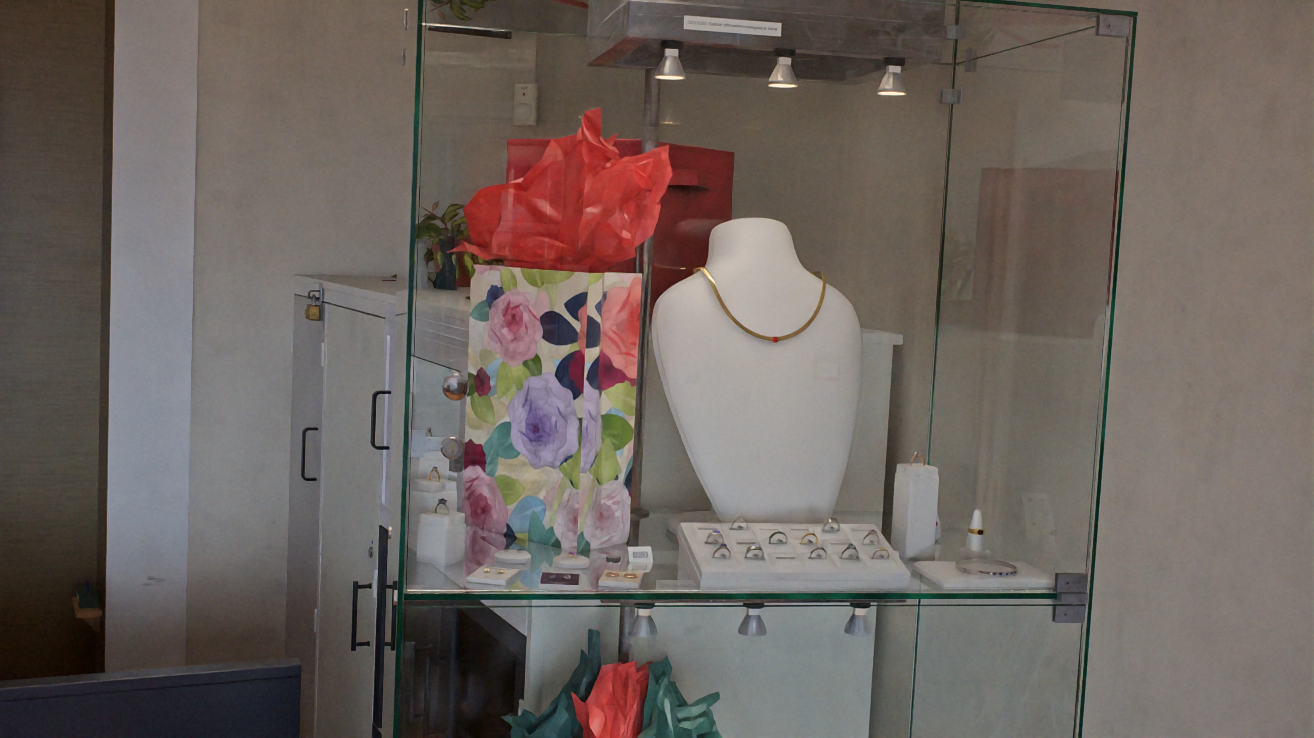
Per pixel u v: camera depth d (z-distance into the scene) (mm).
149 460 3565
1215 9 1777
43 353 3684
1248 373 1728
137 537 3571
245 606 3707
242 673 2409
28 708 2274
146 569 3588
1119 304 1921
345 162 3702
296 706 2456
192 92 3521
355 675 3081
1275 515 1691
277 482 3710
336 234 3710
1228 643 1753
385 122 3735
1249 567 1725
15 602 3715
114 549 3551
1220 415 1766
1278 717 1685
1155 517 1861
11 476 3681
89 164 3685
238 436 3656
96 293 3723
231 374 3634
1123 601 1911
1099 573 1952
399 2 3719
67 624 3774
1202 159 1794
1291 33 1675
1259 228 1714
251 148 3599
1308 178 1652
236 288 3618
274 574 3730
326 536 3334
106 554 3544
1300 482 1660
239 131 3583
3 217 3613
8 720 2263
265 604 3728
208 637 3675
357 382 3080
